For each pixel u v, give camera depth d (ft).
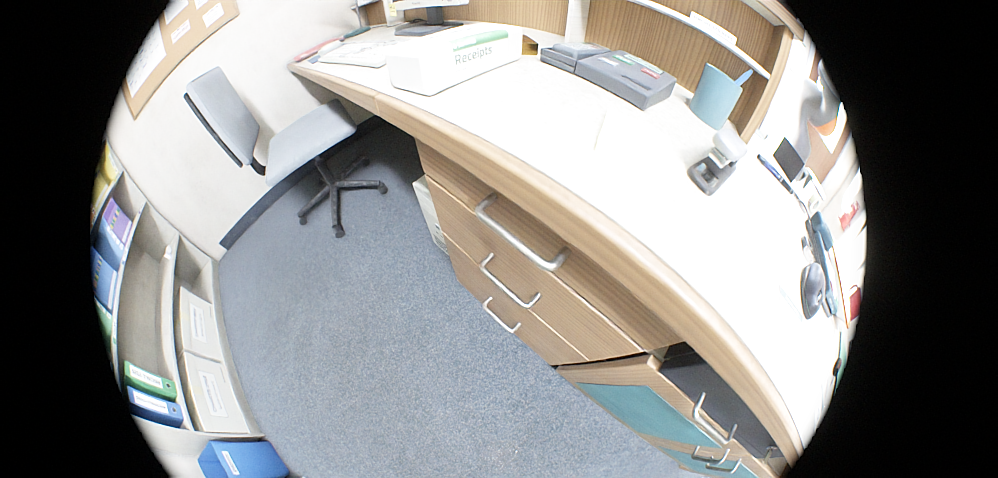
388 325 2.698
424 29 1.568
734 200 0.502
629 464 1.563
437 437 1.998
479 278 1.819
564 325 1.164
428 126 0.708
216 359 1.822
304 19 2.127
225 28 1.023
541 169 0.557
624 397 1.162
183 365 1.057
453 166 0.947
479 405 2.196
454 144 0.672
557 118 0.686
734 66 0.604
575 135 0.635
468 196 1.029
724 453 0.419
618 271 0.492
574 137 0.630
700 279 0.381
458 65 0.766
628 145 0.556
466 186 0.980
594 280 0.724
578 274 0.777
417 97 0.804
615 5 0.983
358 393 2.238
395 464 1.783
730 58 0.591
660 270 0.402
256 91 2.376
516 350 2.507
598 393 1.528
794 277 0.308
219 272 3.107
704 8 0.473
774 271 0.347
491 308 2.251
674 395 0.694
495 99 0.759
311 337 2.579
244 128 1.836
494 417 2.116
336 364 2.412
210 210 2.674
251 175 3.224
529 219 0.795
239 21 1.162
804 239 0.342
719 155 0.417
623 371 0.962
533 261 0.718
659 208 0.487
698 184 0.517
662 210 0.483
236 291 2.896
